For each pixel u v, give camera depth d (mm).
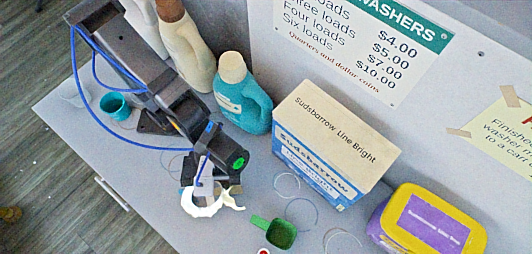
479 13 392
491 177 593
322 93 674
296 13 614
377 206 819
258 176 867
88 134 917
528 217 607
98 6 540
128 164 882
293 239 768
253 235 809
